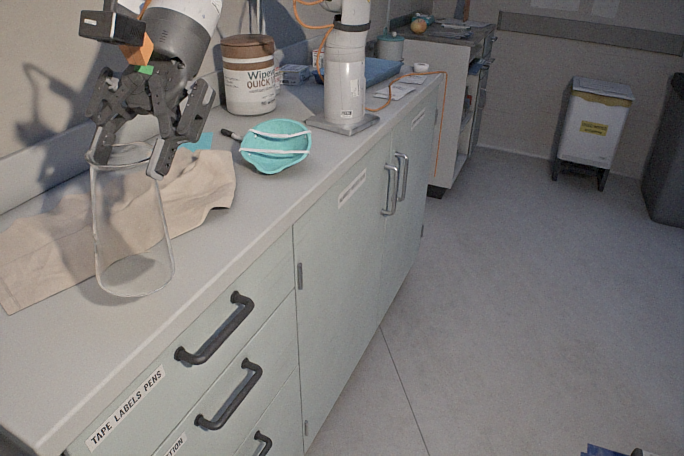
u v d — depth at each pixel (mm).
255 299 750
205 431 698
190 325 600
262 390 860
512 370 1600
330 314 1117
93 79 870
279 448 1023
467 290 1980
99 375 465
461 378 1577
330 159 925
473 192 2741
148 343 511
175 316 548
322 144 991
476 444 1356
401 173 1412
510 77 3031
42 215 735
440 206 2595
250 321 752
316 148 973
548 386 1533
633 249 2237
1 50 689
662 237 2334
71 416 425
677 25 2431
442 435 1387
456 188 2782
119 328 525
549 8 2707
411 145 1445
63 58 797
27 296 564
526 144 3208
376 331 1778
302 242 865
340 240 1053
